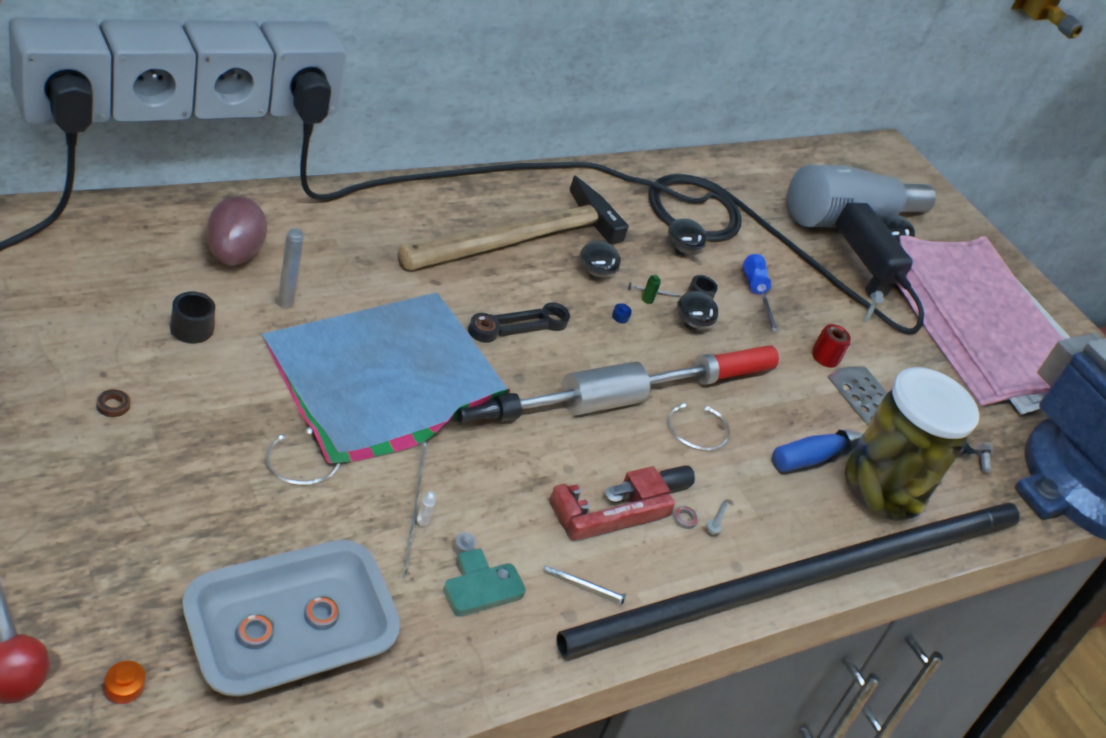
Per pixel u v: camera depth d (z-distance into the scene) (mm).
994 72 1980
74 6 1228
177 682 985
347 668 1029
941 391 1274
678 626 1149
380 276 1382
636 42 1586
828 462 1362
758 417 1383
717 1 1606
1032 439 1457
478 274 1430
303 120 1331
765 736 1443
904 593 1258
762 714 1394
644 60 1613
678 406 1352
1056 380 1427
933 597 1301
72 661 977
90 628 999
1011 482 1420
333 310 1324
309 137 1359
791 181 1669
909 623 1419
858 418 1428
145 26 1259
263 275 1334
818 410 1419
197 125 1371
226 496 1119
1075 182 2310
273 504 1125
